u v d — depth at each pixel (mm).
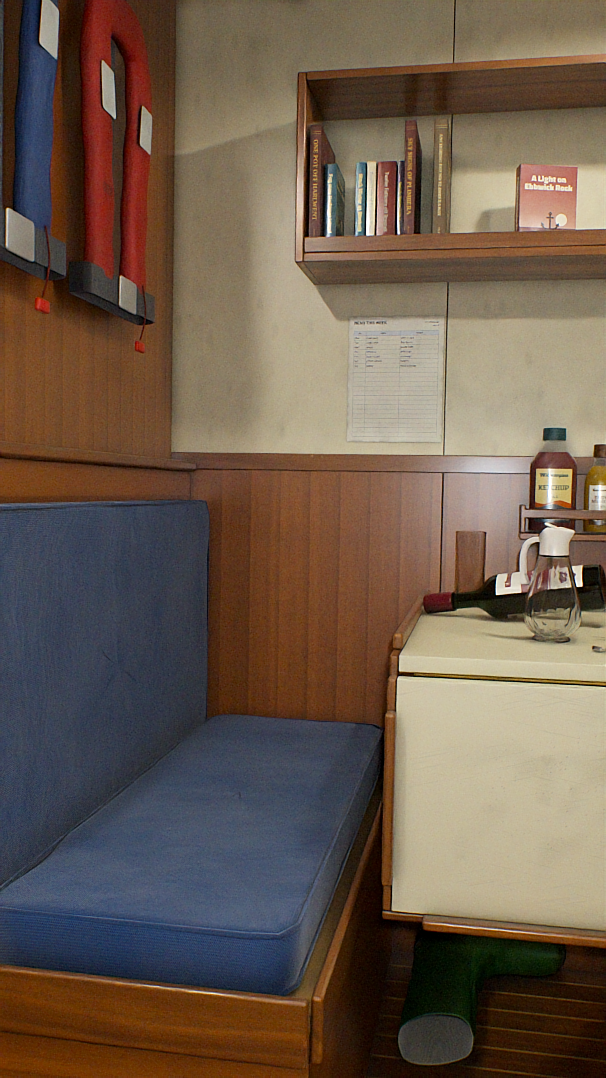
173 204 2017
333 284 1972
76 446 1573
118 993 1034
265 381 2007
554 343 1900
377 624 1988
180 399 2041
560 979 1910
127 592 1575
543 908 1215
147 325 1884
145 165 1685
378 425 1966
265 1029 1006
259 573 2028
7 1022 1059
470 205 1917
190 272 2025
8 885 1156
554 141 1883
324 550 2001
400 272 1851
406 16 1922
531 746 1208
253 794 1517
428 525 1960
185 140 2014
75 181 1542
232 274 2009
